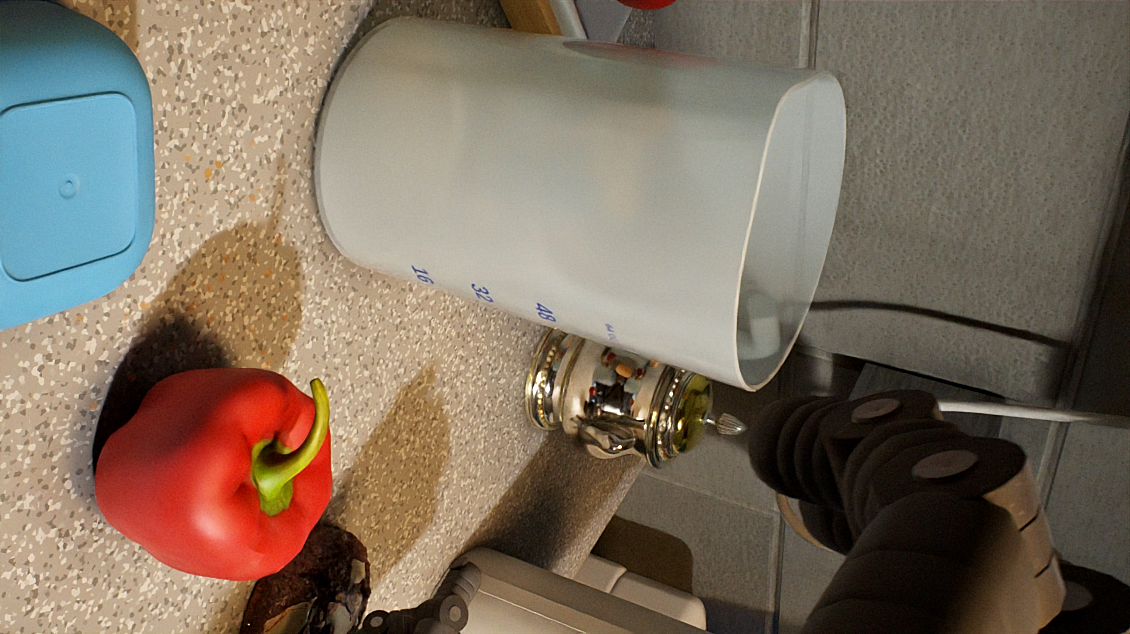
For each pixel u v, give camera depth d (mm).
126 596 478
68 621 452
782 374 958
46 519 430
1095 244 755
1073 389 833
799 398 139
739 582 1150
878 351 892
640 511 1157
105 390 440
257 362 515
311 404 456
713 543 1132
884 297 859
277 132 489
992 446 106
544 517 853
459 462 712
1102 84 691
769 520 1072
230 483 416
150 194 377
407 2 548
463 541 744
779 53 781
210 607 529
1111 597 117
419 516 684
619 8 647
